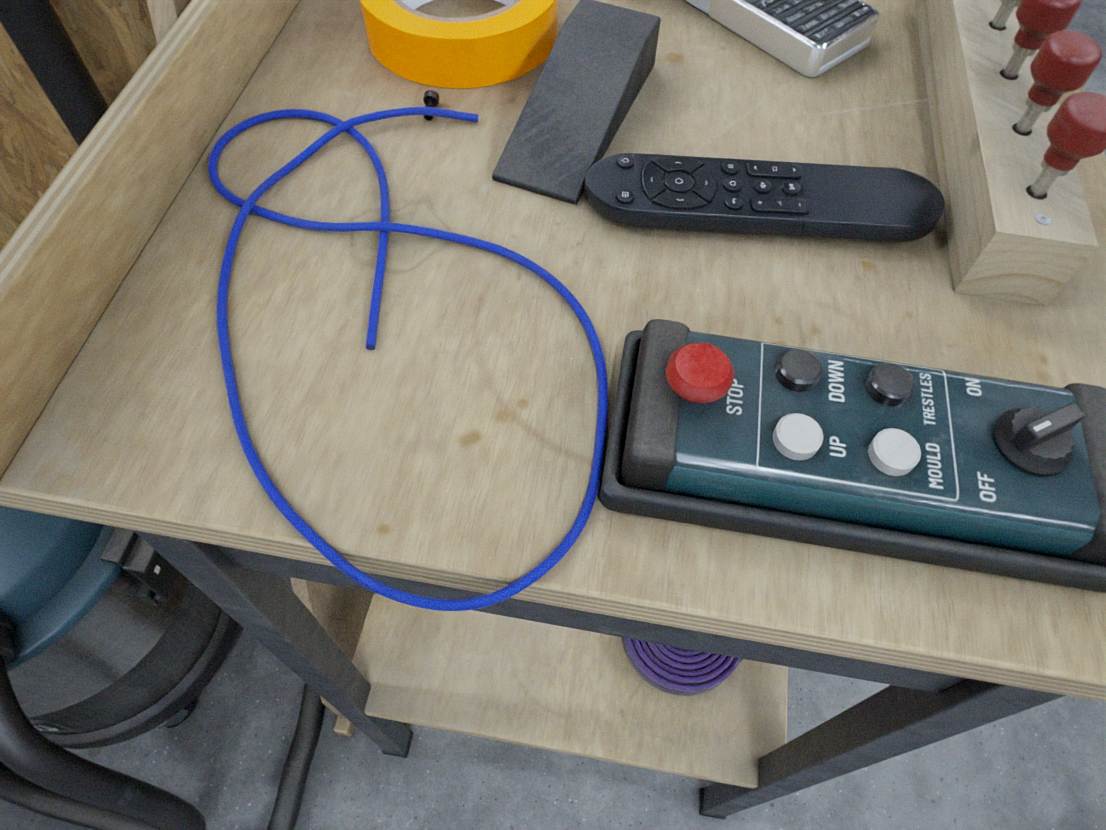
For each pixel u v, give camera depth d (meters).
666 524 0.298
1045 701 0.361
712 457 0.276
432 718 0.768
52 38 0.484
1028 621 0.281
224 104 0.413
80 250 0.323
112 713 0.905
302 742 1.001
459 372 0.333
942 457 0.277
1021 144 0.361
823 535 0.284
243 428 0.311
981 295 0.363
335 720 1.014
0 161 0.696
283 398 0.324
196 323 0.344
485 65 0.426
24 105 0.633
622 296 0.358
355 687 0.725
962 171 0.377
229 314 0.347
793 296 0.361
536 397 0.327
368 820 0.984
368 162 0.402
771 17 0.446
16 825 0.970
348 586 0.431
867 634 0.277
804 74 0.449
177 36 0.373
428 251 0.370
